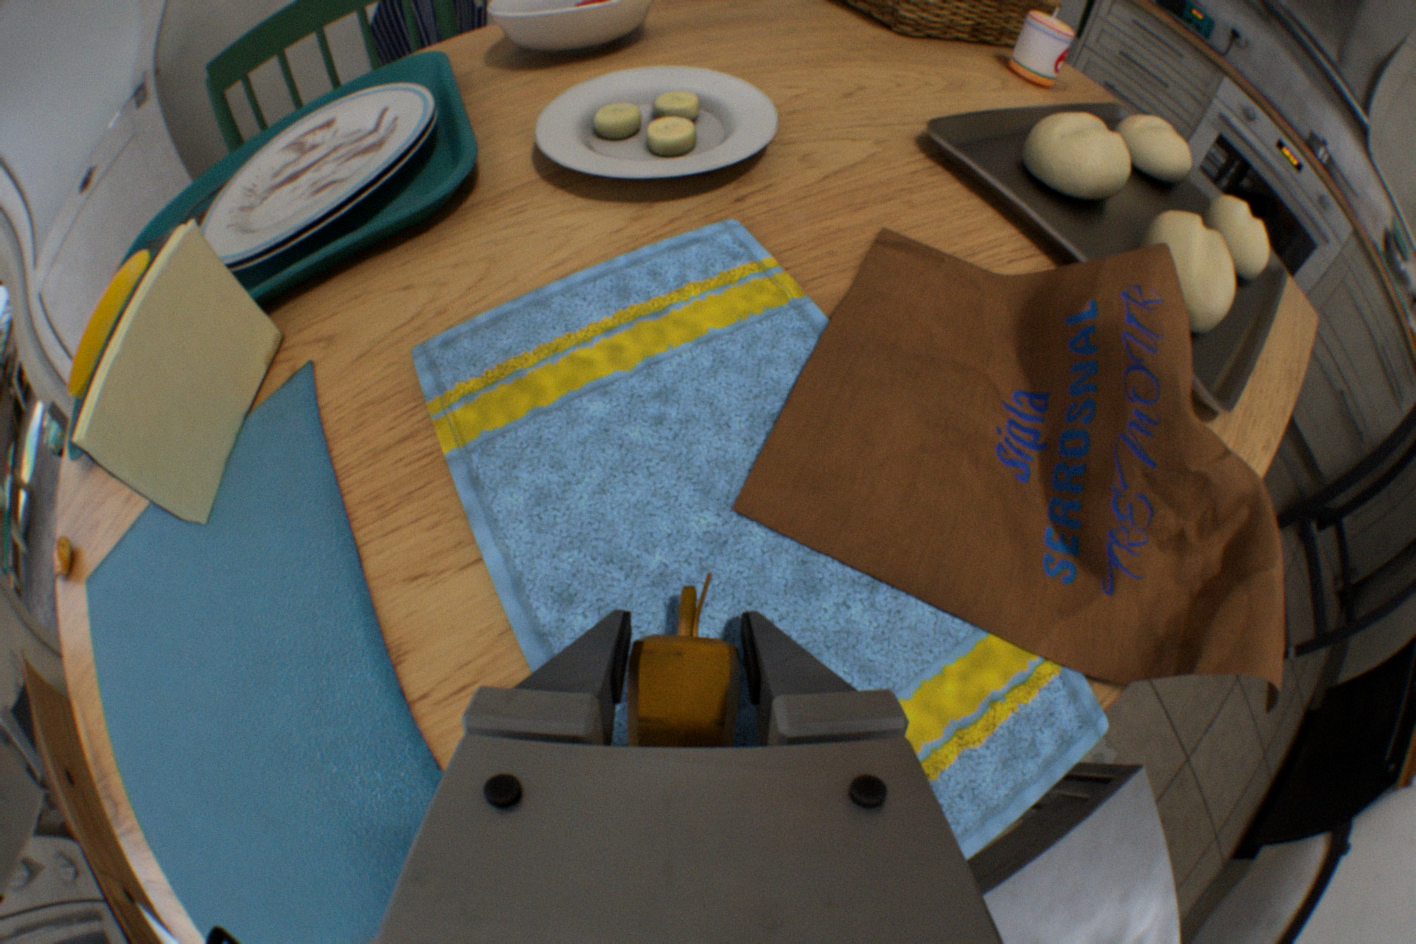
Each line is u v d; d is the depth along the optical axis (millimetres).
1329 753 510
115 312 190
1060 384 195
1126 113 382
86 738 96
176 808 111
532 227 246
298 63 828
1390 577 604
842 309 218
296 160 265
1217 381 234
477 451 188
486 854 57
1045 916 203
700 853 62
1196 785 765
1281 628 111
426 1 869
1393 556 606
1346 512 809
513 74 330
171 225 269
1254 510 133
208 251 146
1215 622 128
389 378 205
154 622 146
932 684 161
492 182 263
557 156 245
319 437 189
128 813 91
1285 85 571
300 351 210
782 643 132
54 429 751
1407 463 458
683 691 128
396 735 145
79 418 89
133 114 326
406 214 222
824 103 317
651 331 214
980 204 277
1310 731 676
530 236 243
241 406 187
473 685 157
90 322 164
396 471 187
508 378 201
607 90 284
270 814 125
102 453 100
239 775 128
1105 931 192
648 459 189
